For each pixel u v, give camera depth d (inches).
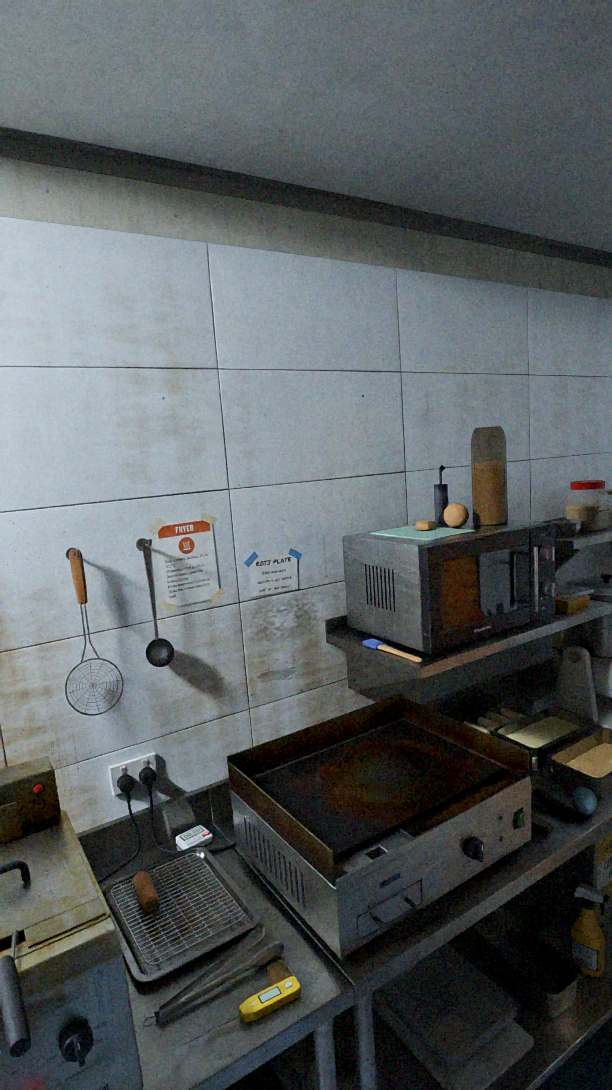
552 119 50.76
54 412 51.30
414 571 57.82
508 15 37.70
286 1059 62.63
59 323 50.78
